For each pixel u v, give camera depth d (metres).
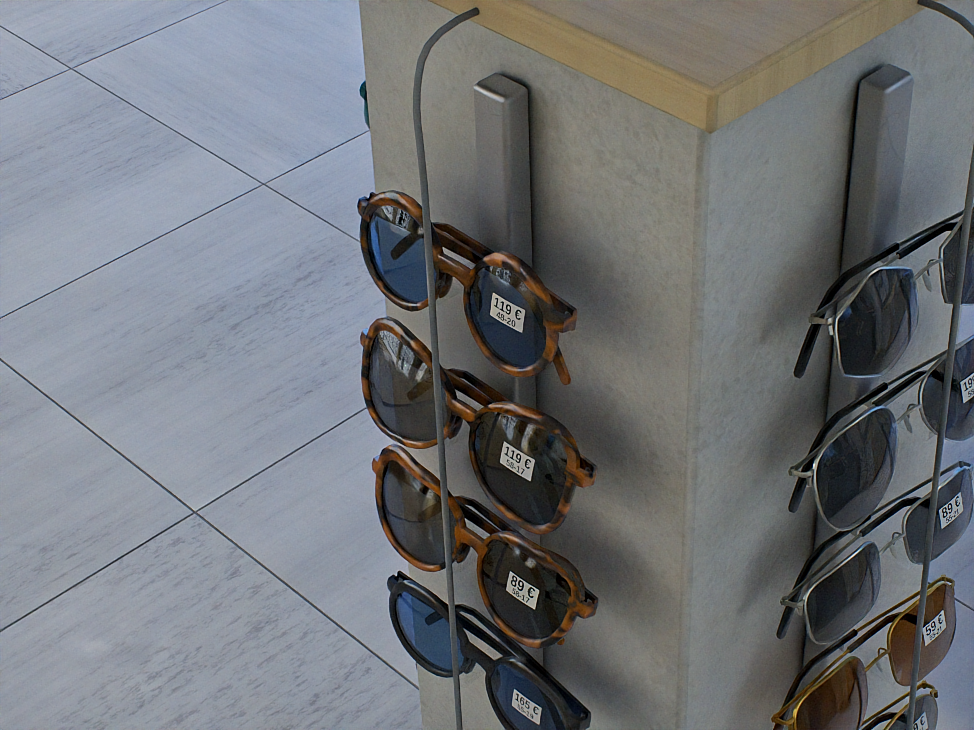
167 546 2.607
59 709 2.383
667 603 0.900
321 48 3.689
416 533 0.953
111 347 2.964
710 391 0.818
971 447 2.706
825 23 0.723
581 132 0.785
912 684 0.970
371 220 0.859
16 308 3.054
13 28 3.797
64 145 3.441
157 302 3.053
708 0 0.740
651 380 0.828
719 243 0.771
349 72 3.612
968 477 0.956
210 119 3.494
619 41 0.718
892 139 0.800
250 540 2.610
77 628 2.492
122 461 2.750
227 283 3.087
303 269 3.110
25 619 2.508
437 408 0.859
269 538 2.612
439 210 0.889
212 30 3.762
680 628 0.903
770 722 1.016
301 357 2.927
